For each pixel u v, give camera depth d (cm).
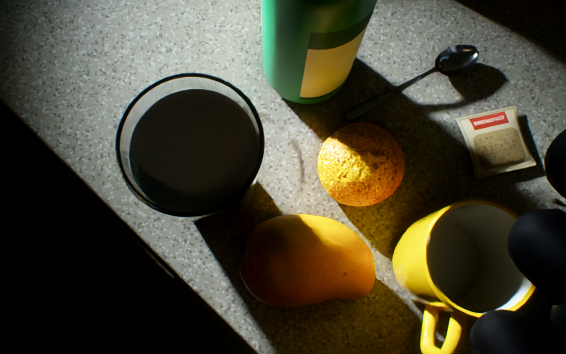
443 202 43.7
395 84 46.0
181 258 42.1
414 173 44.2
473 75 46.4
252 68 46.0
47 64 45.5
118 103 44.9
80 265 129.3
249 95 45.4
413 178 44.1
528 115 45.7
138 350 125.2
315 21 30.4
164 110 31.4
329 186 41.6
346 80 46.0
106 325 126.3
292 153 44.3
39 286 127.9
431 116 45.4
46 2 46.9
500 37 47.3
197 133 31.1
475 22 47.6
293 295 36.5
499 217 35.5
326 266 36.7
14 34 46.1
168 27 46.7
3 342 124.8
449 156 44.7
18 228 131.0
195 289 41.6
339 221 43.1
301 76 38.8
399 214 43.4
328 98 44.6
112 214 54.0
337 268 37.0
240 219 42.9
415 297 39.3
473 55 46.1
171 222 42.7
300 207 43.3
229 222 42.9
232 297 41.5
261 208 43.2
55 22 46.5
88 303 127.3
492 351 10.2
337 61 36.6
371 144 41.0
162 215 42.8
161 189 30.3
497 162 44.0
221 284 41.7
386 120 45.2
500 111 45.3
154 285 128.7
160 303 127.8
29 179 133.8
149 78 45.5
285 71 39.1
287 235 36.7
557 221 9.8
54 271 128.8
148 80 45.5
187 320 127.1
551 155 8.6
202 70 45.8
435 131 45.1
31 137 136.4
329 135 44.8
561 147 8.5
